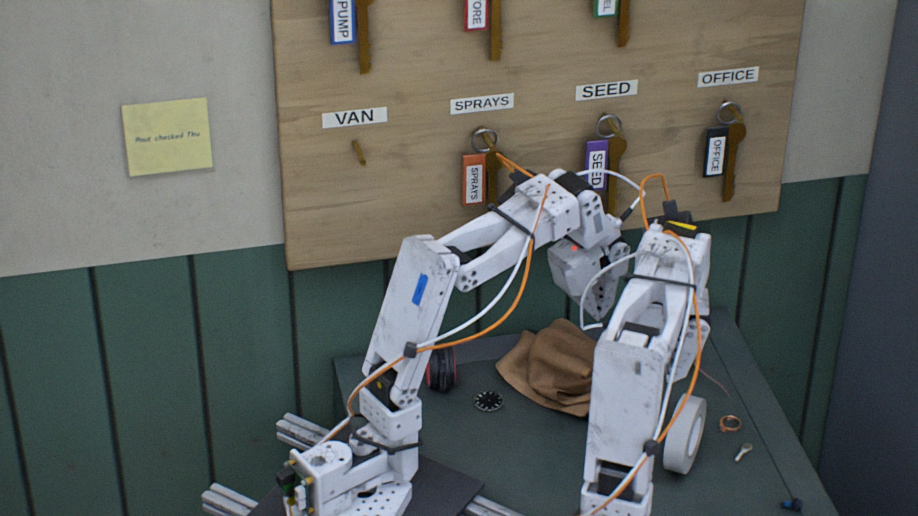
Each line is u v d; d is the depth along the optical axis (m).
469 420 1.769
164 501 1.929
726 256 1.893
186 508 1.941
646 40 1.690
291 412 1.894
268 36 1.629
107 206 1.698
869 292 1.896
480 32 1.648
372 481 1.617
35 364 1.788
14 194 1.669
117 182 1.685
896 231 1.811
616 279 1.689
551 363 1.766
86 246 1.719
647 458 1.446
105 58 1.607
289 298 1.807
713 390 1.806
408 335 1.542
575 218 1.583
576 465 1.718
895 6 1.753
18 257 1.710
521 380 1.802
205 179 1.703
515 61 1.674
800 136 1.821
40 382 1.802
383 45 1.634
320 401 1.894
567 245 1.649
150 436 1.872
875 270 1.874
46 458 1.860
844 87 1.797
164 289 1.767
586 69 1.695
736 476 1.708
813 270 1.931
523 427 1.761
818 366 2.016
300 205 1.717
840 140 1.835
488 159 1.717
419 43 1.641
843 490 2.036
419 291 1.528
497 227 1.580
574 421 1.768
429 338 1.544
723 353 1.853
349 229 1.746
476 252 1.823
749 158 1.797
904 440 1.853
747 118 1.768
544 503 1.677
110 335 1.786
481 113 1.699
